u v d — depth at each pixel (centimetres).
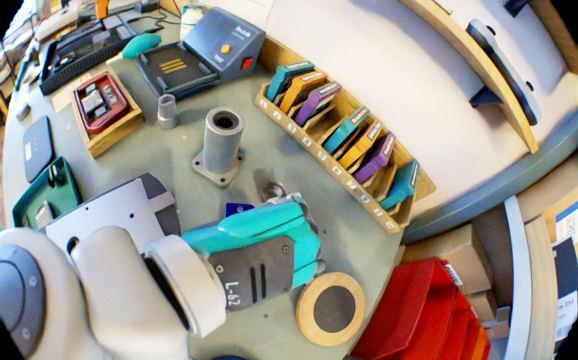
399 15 20.5
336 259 25.2
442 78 22.6
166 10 41.1
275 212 9.0
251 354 15.7
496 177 21.9
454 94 22.7
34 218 9.5
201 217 21.3
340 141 28.3
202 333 5.1
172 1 39.3
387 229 30.8
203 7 36.2
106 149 19.1
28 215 8.8
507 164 20.3
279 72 27.4
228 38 28.5
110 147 19.5
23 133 10.3
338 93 33.9
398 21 21.3
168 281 5.0
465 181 28.8
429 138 30.3
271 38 34.6
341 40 29.5
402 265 38.4
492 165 23.0
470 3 11.0
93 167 17.3
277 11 31.8
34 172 10.7
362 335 29.6
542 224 10.1
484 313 27.7
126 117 19.7
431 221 34.1
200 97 29.2
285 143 31.2
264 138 30.1
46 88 13.6
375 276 26.1
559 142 7.6
